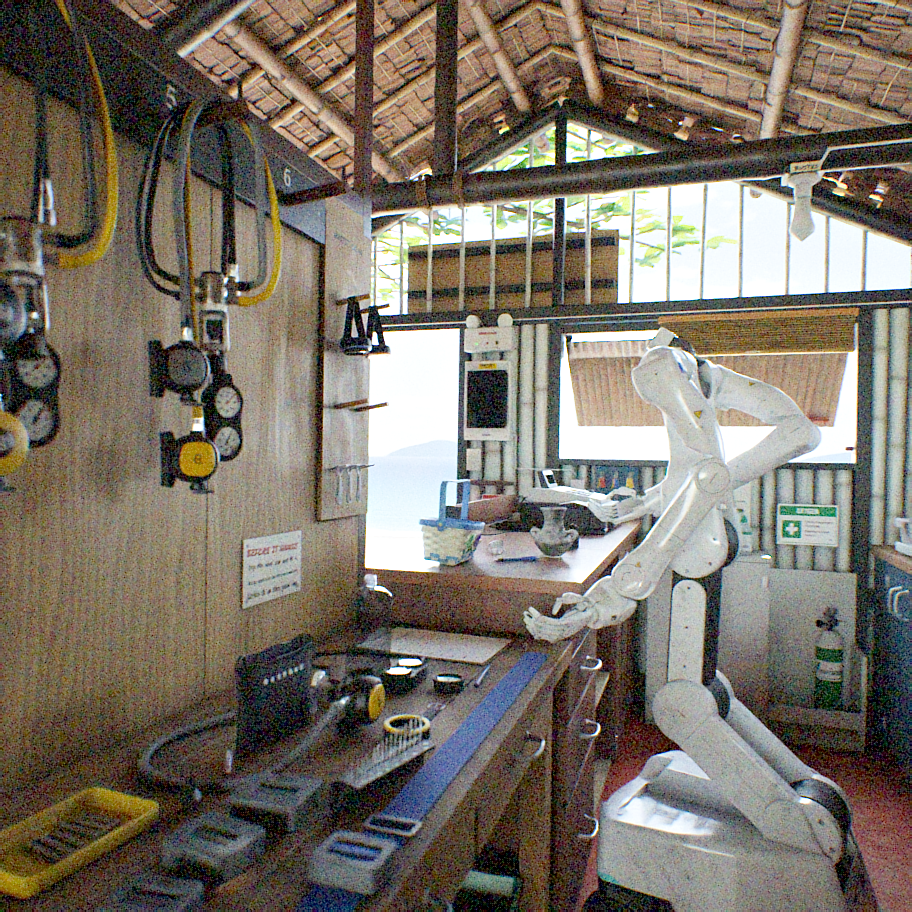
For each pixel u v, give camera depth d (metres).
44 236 0.825
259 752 1.048
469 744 1.083
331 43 2.957
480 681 1.373
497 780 1.233
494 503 3.382
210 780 0.928
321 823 0.851
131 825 0.803
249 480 1.398
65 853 0.768
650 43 3.067
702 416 1.664
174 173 1.071
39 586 0.956
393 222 4.139
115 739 1.086
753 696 3.255
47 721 0.971
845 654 3.376
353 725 1.127
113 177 0.876
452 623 1.878
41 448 0.956
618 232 3.825
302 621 1.594
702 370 1.965
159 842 0.802
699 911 1.640
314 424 1.630
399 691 1.319
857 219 3.373
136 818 0.810
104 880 0.729
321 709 1.229
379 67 3.209
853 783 2.845
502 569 1.948
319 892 0.711
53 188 0.967
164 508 1.177
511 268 4.009
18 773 0.931
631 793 2.025
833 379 3.679
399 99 3.424
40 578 0.957
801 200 1.810
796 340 3.413
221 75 2.912
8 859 0.759
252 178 1.358
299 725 1.127
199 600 1.264
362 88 1.849
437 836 0.832
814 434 1.890
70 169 0.992
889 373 3.373
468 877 1.658
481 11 2.998
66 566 0.996
